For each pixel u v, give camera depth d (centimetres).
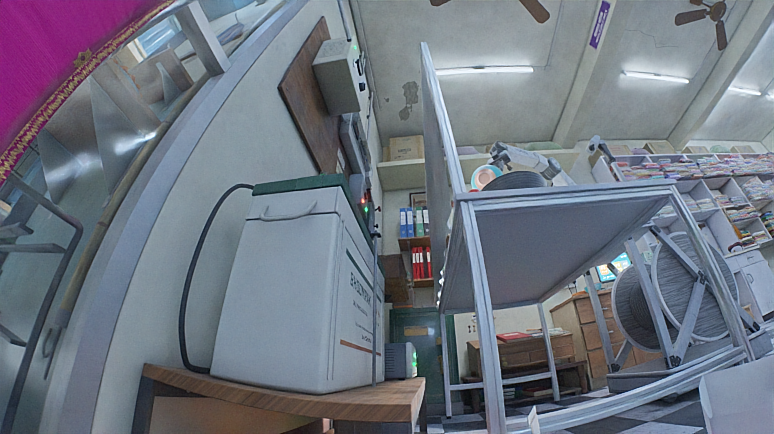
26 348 18.1
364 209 158.6
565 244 92.4
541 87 267.3
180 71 60.3
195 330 40.0
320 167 112.9
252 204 47.4
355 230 54.7
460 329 223.5
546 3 189.1
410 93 283.0
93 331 21.6
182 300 34.7
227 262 52.4
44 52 6.0
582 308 172.7
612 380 99.2
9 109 5.0
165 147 39.0
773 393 8.0
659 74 225.6
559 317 198.7
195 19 41.9
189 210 42.8
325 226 42.3
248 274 39.0
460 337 219.4
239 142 59.7
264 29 71.2
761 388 9.0
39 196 23.5
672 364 65.1
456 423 122.0
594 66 212.7
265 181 71.5
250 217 45.7
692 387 56.5
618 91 257.1
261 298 36.4
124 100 41.7
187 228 41.9
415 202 308.2
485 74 259.8
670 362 65.9
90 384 19.0
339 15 163.9
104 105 39.6
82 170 54.7
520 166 286.6
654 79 233.1
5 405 16.4
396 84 273.4
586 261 110.6
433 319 189.9
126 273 28.5
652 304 80.2
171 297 36.1
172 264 37.5
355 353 44.7
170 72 59.9
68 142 47.8
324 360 31.0
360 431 73.6
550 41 220.4
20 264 36.4
